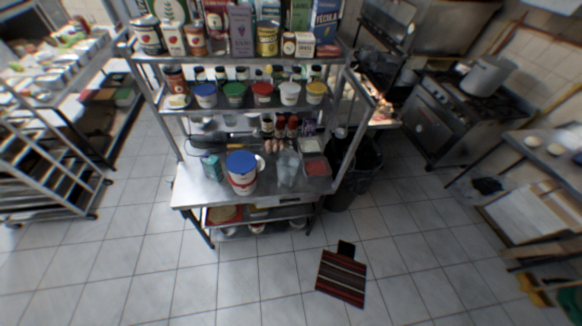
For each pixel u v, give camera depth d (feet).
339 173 3.852
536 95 7.090
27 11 10.744
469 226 7.232
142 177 7.471
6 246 5.697
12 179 4.550
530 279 6.220
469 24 7.852
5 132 4.523
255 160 3.539
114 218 6.431
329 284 5.664
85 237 6.009
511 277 6.229
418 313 5.447
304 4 3.145
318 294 5.546
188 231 6.352
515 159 7.799
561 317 5.648
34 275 5.321
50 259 5.580
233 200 3.921
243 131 5.162
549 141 5.887
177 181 4.076
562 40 6.303
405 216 7.289
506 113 6.698
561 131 6.266
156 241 6.091
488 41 8.366
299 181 4.310
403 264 6.224
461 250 6.650
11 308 4.869
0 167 4.357
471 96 7.649
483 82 6.860
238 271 5.752
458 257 6.495
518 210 6.154
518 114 7.131
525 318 5.566
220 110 3.557
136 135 8.785
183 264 5.755
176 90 3.607
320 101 3.887
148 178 7.461
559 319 5.614
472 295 5.827
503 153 8.160
